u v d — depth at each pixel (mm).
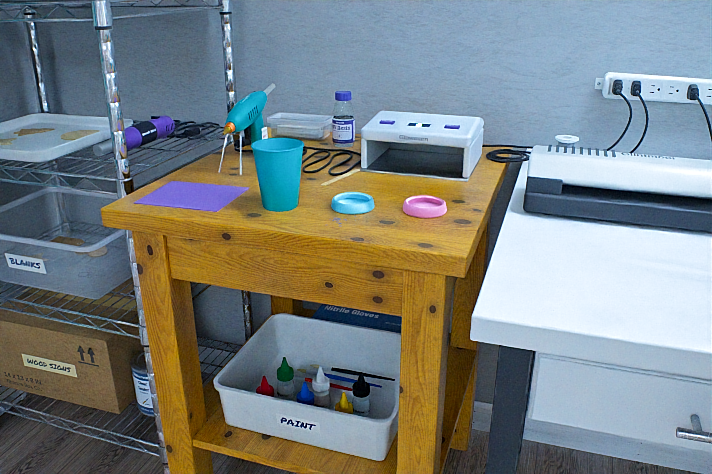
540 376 710
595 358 645
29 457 1533
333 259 883
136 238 1025
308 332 1389
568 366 694
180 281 1070
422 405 961
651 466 1499
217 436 1174
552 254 819
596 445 1537
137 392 1433
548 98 1288
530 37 1256
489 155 1267
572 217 944
